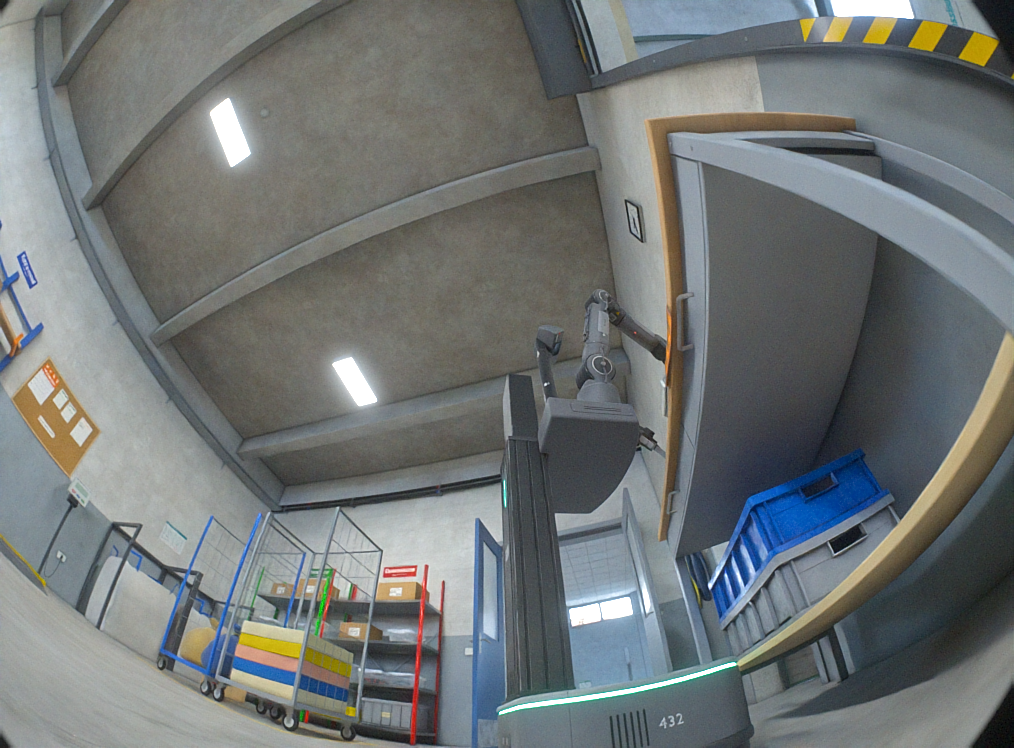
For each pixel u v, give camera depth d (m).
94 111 2.080
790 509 0.642
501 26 2.443
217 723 0.650
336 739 1.510
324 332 4.356
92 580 2.071
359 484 5.819
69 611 1.103
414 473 5.687
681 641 2.733
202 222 3.387
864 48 0.253
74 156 2.230
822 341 0.656
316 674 1.721
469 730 2.580
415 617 3.782
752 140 0.441
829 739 0.197
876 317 0.613
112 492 2.823
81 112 1.985
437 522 4.836
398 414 4.785
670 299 0.745
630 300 3.504
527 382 1.356
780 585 0.539
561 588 0.741
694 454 0.874
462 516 4.808
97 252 2.967
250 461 5.563
